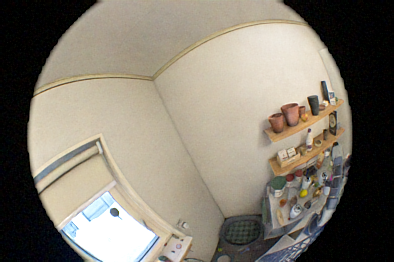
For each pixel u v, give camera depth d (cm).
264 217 45.8
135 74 62.8
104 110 38.5
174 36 40.4
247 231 73.5
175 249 36.4
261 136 62.9
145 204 41.0
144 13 13.1
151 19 19.2
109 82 42.3
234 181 87.3
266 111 55.1
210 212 92.0
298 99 36.8
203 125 80.7
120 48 28.6
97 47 15.9
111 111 42.6
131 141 50.5
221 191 99.3
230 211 108.2
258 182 75.9
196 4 14.3
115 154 39.4
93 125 31.5
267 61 39.5
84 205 15.1
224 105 67.9
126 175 40.7
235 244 62.5
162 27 28.5
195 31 40.1
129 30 19.9
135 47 35.2
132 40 28.2
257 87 52.1
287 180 49.6
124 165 41.9
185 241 43.8
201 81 67.7
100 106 36.3
